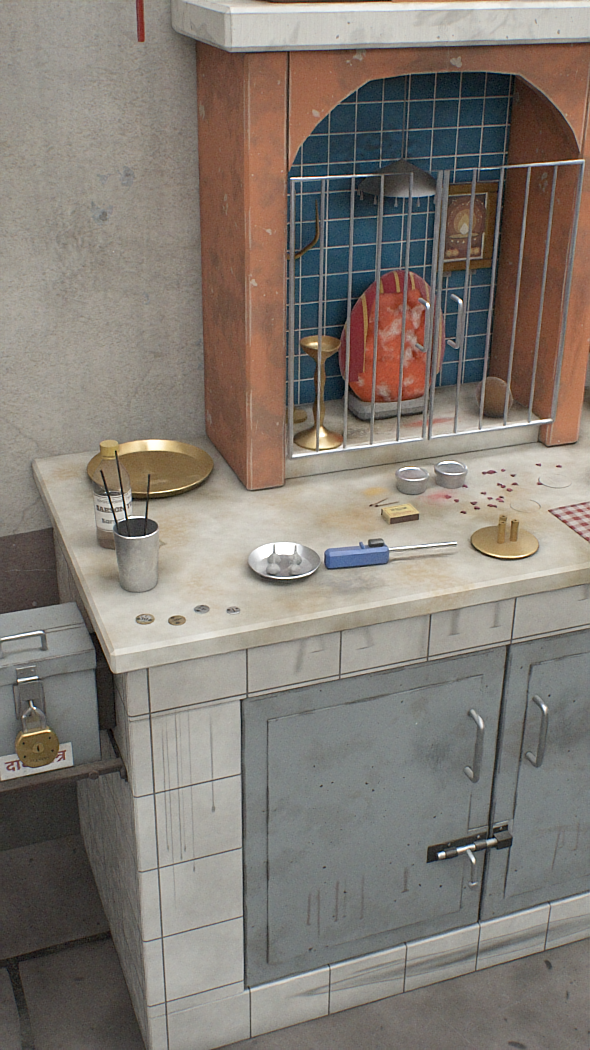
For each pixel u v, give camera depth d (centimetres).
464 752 204.5
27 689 176.9
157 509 203.7
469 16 182.3
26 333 211.6
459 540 195.2
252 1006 213.4
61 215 204.9
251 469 207.8
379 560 187.0
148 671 174.7
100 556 189.1
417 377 225.2
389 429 222.2
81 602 207.0
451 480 211.4
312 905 207.8
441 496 209.2
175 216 211.8
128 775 185.8
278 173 186.7
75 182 203.3
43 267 207.6
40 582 233.7
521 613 195.1
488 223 228.3
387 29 178.8
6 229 202.7
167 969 202.2
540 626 197.8
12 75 192.7
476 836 214.1
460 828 212.3
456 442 224.0
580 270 213.5
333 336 229.0
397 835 207.6
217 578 183.4
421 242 226.9
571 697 207.7
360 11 176.3
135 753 180.3
